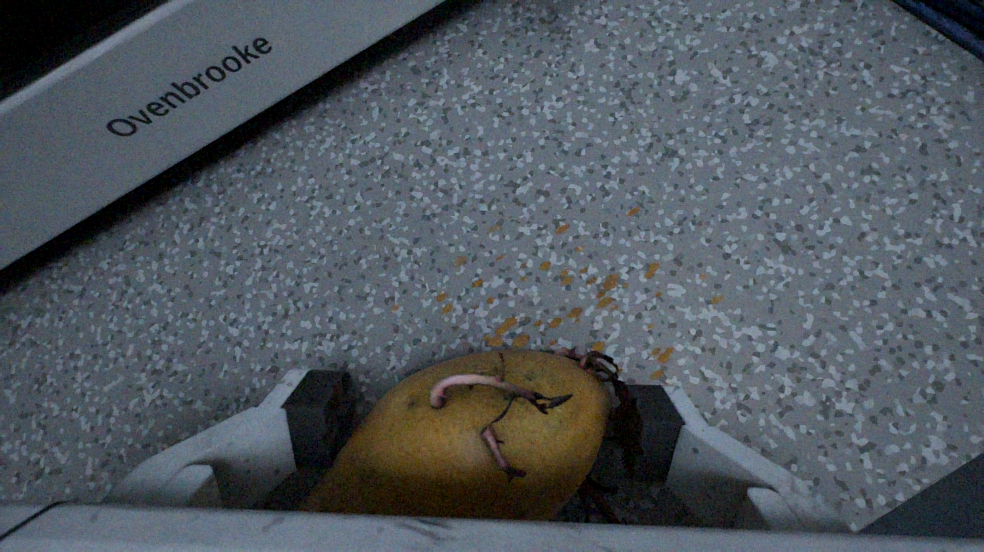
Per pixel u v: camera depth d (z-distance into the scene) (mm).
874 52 150
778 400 129
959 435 121
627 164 152
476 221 154
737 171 146
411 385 104
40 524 52
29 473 154
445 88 169
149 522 53
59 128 126
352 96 174
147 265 168
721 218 143
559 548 52
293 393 92
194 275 164
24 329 168
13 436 158
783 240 139
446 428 91
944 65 145
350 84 175
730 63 156
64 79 116
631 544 53
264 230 165
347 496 93
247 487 83
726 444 82
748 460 78
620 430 103
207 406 151
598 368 119
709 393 131
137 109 133
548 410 97
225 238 166
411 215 158
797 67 152
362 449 94
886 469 121
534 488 92
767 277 137
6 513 53
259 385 151
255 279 160
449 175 160
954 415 122
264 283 159
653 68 159
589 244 147
